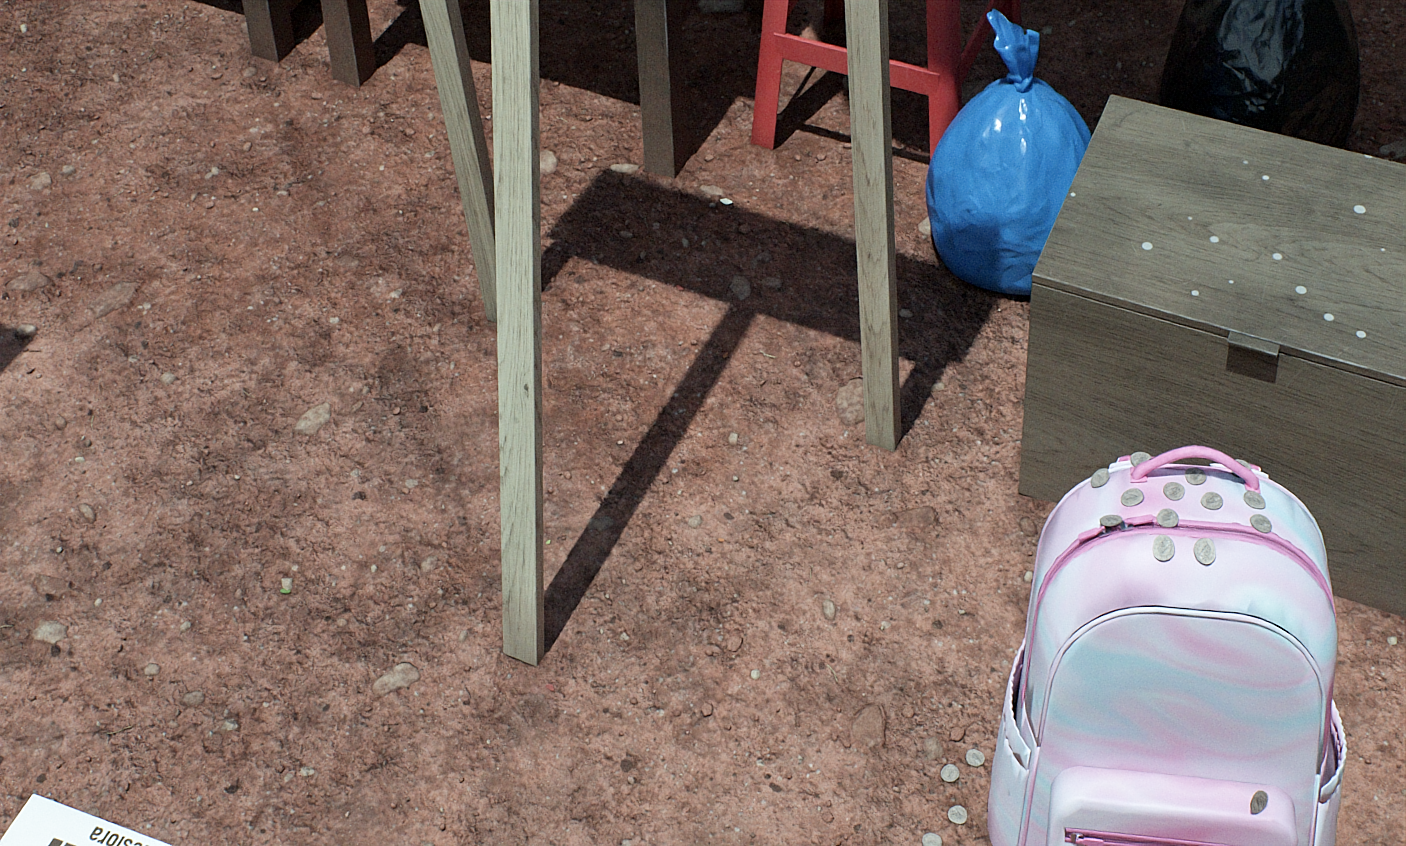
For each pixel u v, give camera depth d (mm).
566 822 2281
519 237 2193
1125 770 2009
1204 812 1971
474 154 2675
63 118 3293
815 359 2803
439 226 3050
